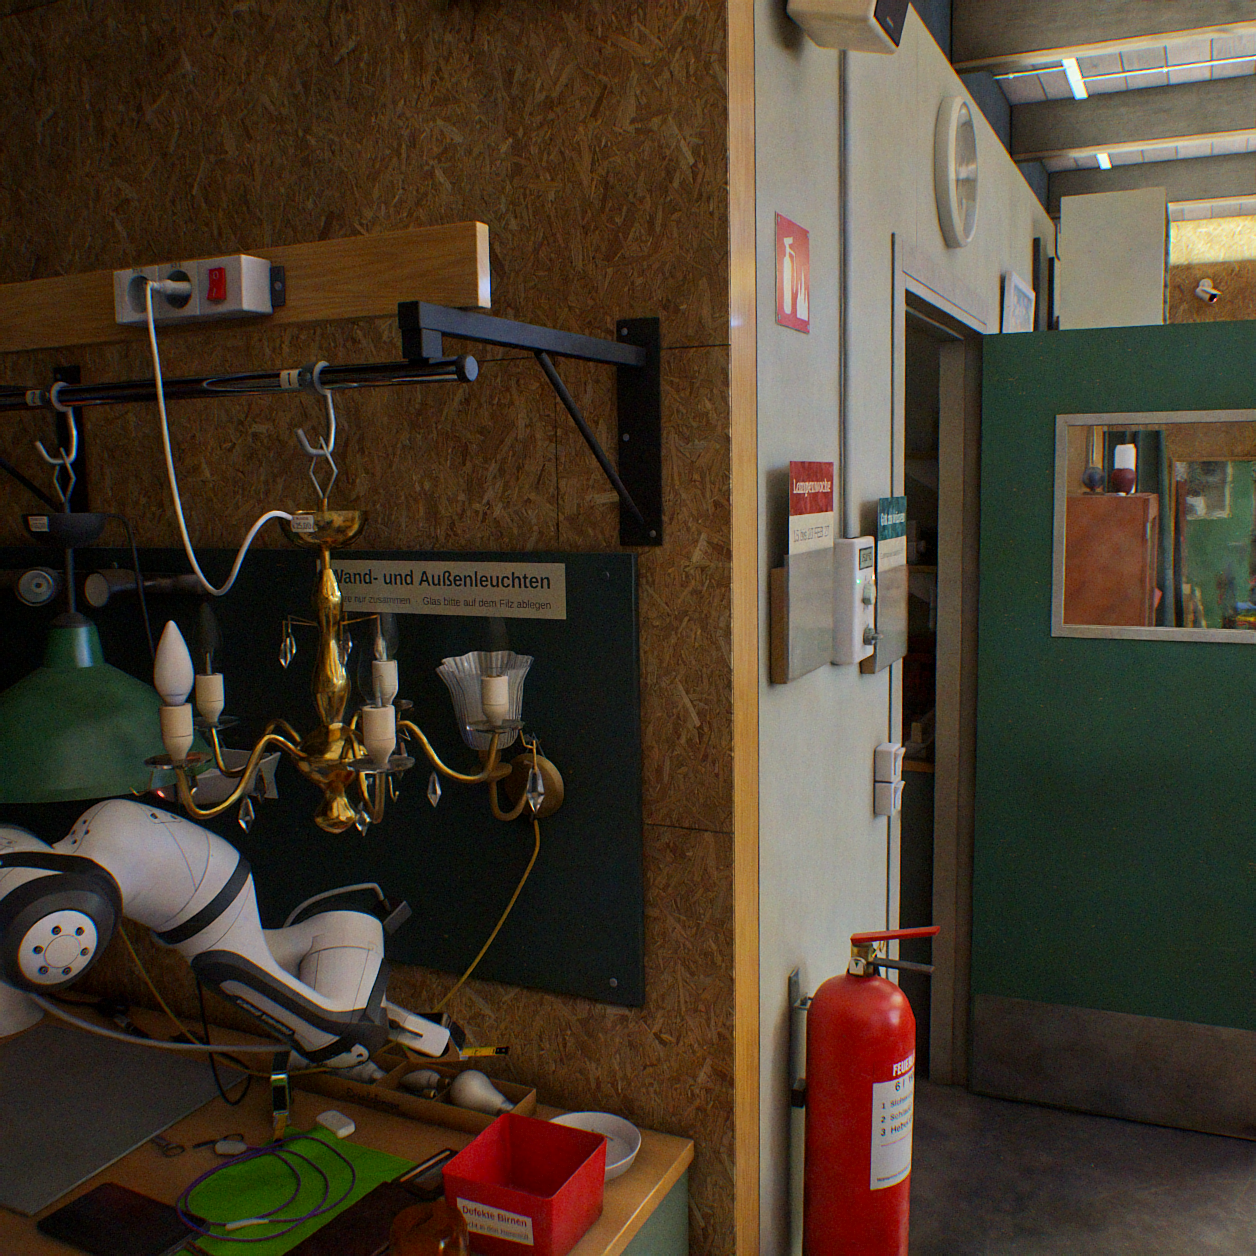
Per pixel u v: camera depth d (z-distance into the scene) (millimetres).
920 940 3495
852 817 2122
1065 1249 2633
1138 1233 2680
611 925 1656
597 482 1609
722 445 1528
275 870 1910
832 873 2019
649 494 1573
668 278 1533
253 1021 1996
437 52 1638
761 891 1693
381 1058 1840
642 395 1561
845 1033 1733
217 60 1801
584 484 1618
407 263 1187
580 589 1617
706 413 1532
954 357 3142
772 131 1623
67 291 1391
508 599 1666
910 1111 1778
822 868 1964
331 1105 1753
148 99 1868
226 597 1888
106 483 1999
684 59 1490
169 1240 1413
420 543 1742
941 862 3310
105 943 1089
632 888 1635
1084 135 4437
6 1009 1994
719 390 1521
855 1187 1753
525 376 1637
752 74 1547
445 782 1748
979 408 3142
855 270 2015
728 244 1494
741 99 1515
